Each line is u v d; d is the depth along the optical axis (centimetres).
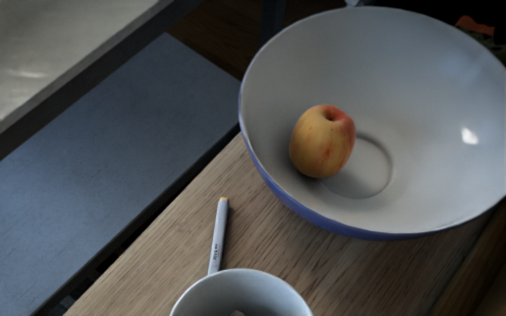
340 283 39.6
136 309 38.6
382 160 43.5
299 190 39.4
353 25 39.9
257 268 40.1
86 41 61.7
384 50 41.4
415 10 63.0
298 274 39.9
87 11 63.9
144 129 115.8
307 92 42.4
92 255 102.5
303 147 36.7
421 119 42.0
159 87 121.0
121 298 39.0
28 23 63.0
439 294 39.2
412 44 40.3
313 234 41.4
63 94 63.2
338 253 40.7
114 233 104.6
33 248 103.1
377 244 41.0
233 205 42.5
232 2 166.9
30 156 112.5
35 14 63.6
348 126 35.6
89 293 39.1
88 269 104.8
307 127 35.9
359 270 40.1
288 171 40.2
